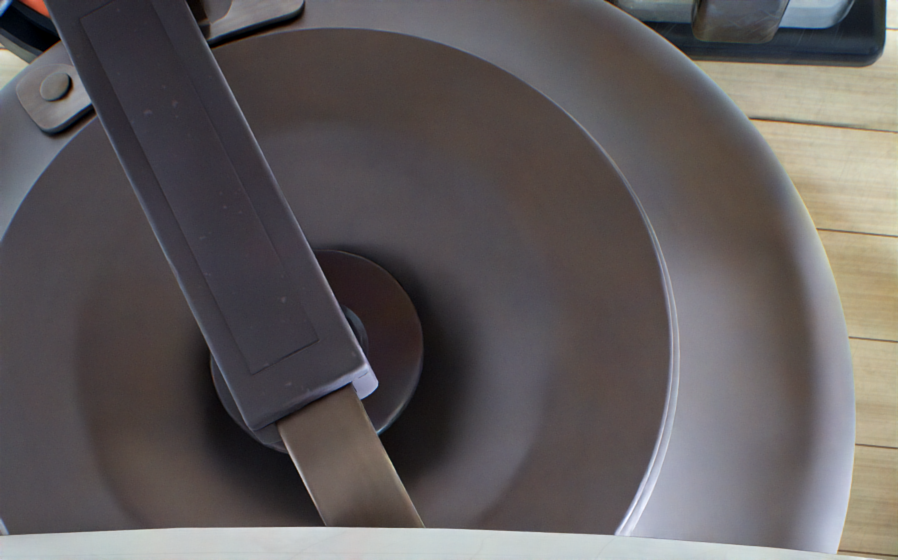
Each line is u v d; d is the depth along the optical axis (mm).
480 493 262
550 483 260
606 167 271
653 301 265
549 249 268
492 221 272
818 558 60
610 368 263
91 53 202
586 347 264
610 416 261
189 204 196
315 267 193
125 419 270
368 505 191
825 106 634
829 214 630
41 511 264
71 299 272
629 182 279
